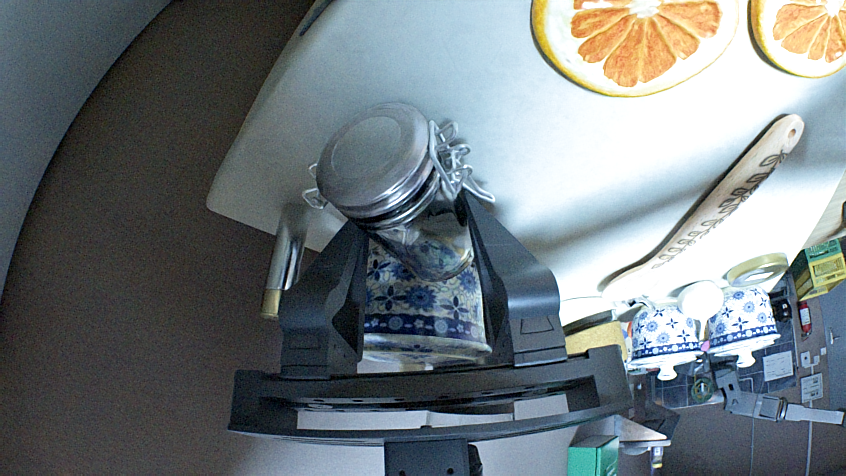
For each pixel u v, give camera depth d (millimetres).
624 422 1633
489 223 148
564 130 137
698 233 185
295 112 132
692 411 3361
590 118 128
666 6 70
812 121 89
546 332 113
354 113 134
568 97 119
